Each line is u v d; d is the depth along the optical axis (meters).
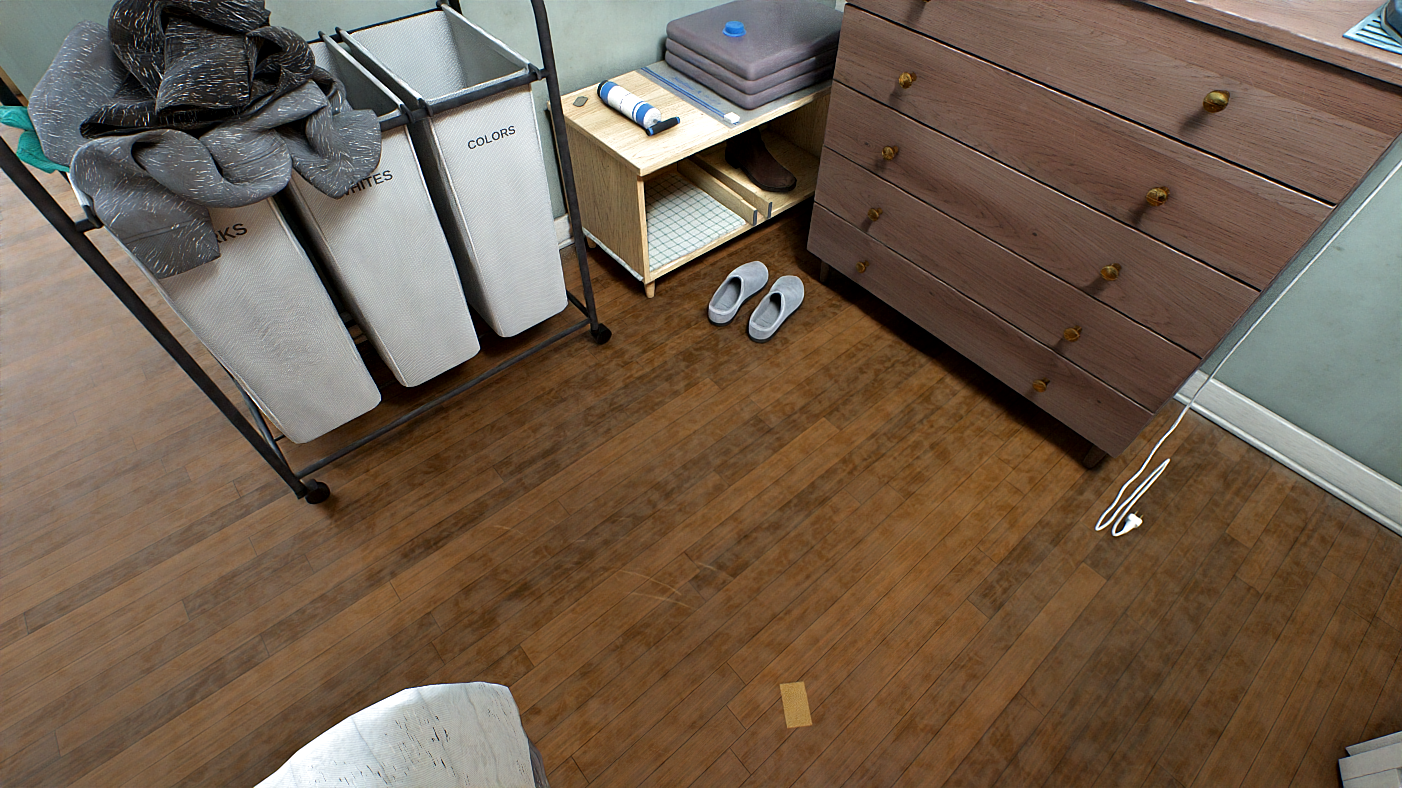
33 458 1.515
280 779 0.612
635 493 1.489
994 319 1.490
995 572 1.385
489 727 0.723
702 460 1.550
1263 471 1.562
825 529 1.441
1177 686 1.244
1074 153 1.172
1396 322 1.299
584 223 1.917
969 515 1.471
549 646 1.268
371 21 1.362
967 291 1.508
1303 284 1.386
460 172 1.236
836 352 1.783
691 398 1.670
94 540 1.389
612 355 1.759
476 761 0.672
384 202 1.174
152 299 1.860
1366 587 1.380
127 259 1.968
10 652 1.240
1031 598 1.350
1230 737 1.189
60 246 2.001
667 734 1.174
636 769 1.138
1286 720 1.209
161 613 1.293
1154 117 1.049
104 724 1.165
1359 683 1.254
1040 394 1.496
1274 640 1.304
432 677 1.228
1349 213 1.271
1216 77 0.963
